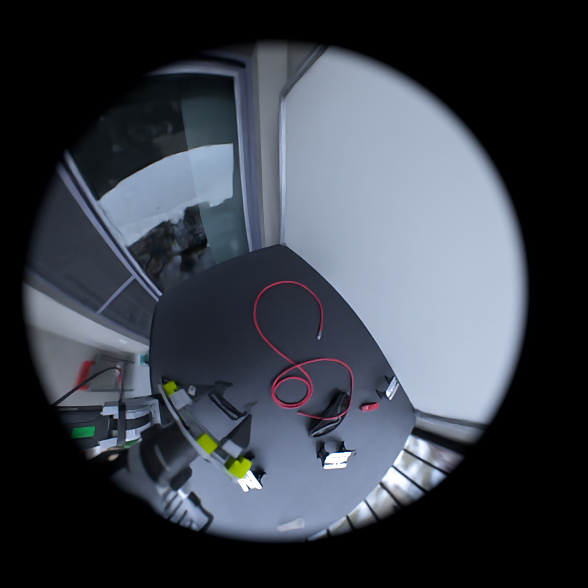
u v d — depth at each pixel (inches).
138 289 13.35
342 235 9.52
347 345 9.11
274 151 7.75
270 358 9.05
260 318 11.88
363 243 7.47
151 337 7.99
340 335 10.04
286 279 15.58
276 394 6.47
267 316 12.04
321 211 10.15
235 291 14.34
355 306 11.49
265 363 8.70
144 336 22.10
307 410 4.92
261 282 15.28
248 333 10.73
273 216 21.77
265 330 10.99
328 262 13.69
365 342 8.80
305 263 18.00
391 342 5.97
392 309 6.01
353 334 9.83
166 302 12.82
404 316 4.52
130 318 13.35
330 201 8.06
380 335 7.74
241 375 7.70
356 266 9.59
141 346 19.63
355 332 9.94
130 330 14.33
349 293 11.99
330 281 14.79
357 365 7.22
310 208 11.35
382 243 5.38
